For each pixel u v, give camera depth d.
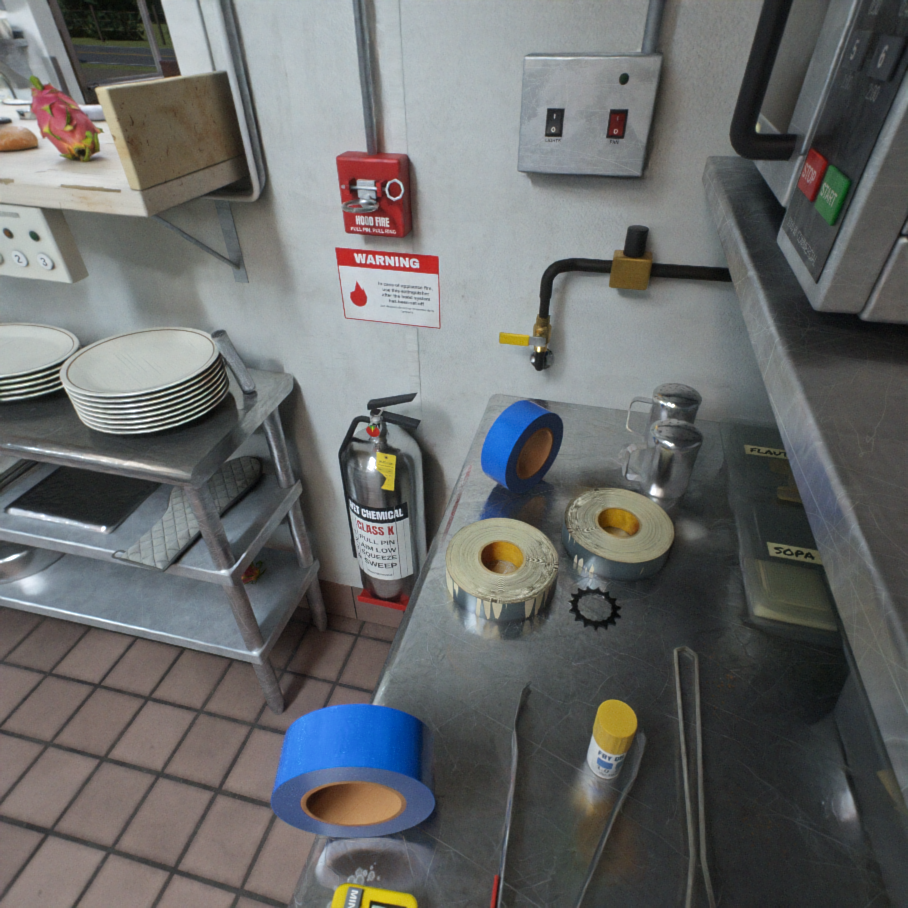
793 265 0.399
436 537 0.806
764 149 0.442
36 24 3.477
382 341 1.159
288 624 1.770
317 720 0.465
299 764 0.443
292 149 0.979
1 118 1.200
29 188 0.833
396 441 1.176
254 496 1.362
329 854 0.502
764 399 1.030
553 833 0.513
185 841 1.322
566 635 0.671
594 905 0.474
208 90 0.893
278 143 0.979
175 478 0.987
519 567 0.746
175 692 1.602
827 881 0.489
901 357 0.338
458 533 0.753
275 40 0.890
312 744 0.450
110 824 1.353
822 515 0.259
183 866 1.285
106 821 1.358
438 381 1.183
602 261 0.935
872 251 0.324
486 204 0.950
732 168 0.726
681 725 0.575
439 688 0.620
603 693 0.615
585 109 0.794
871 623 0.208
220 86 0.917
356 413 1.291
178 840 1.324
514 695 0.613
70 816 1.369
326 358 1.220
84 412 1.013
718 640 0.665
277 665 1.661
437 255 1.023
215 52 0.922
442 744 0.573
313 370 1.249
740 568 0.750
